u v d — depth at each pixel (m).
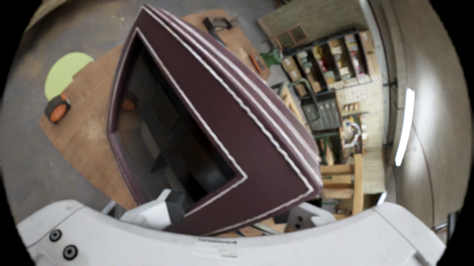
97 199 0.644
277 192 0.053
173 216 0.076
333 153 4.501
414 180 1.586
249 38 2.255
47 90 0.256
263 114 0.050
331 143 4.563
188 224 0.090
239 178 0.060
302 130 0.100
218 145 0.062
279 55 2.000
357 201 0.339
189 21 0.528
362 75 2.131
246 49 0.819
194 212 0.082
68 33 0.399
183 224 0.093
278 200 0.053
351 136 3.667
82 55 0.401
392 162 3.374
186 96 0.065
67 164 0.512
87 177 0.240
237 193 0.062
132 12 0.849
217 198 0.069
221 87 0.055
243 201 0.061
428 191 0.859
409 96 1.243
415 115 1.521
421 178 1.242
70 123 0.214
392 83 1.974
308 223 0.066
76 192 0.529
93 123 0.269
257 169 0.055
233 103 0.054
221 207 0.069
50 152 0.406
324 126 3.536
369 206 5.664
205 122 0.063
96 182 0.258
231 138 0.058
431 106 0.812
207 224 0.078
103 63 0.283
